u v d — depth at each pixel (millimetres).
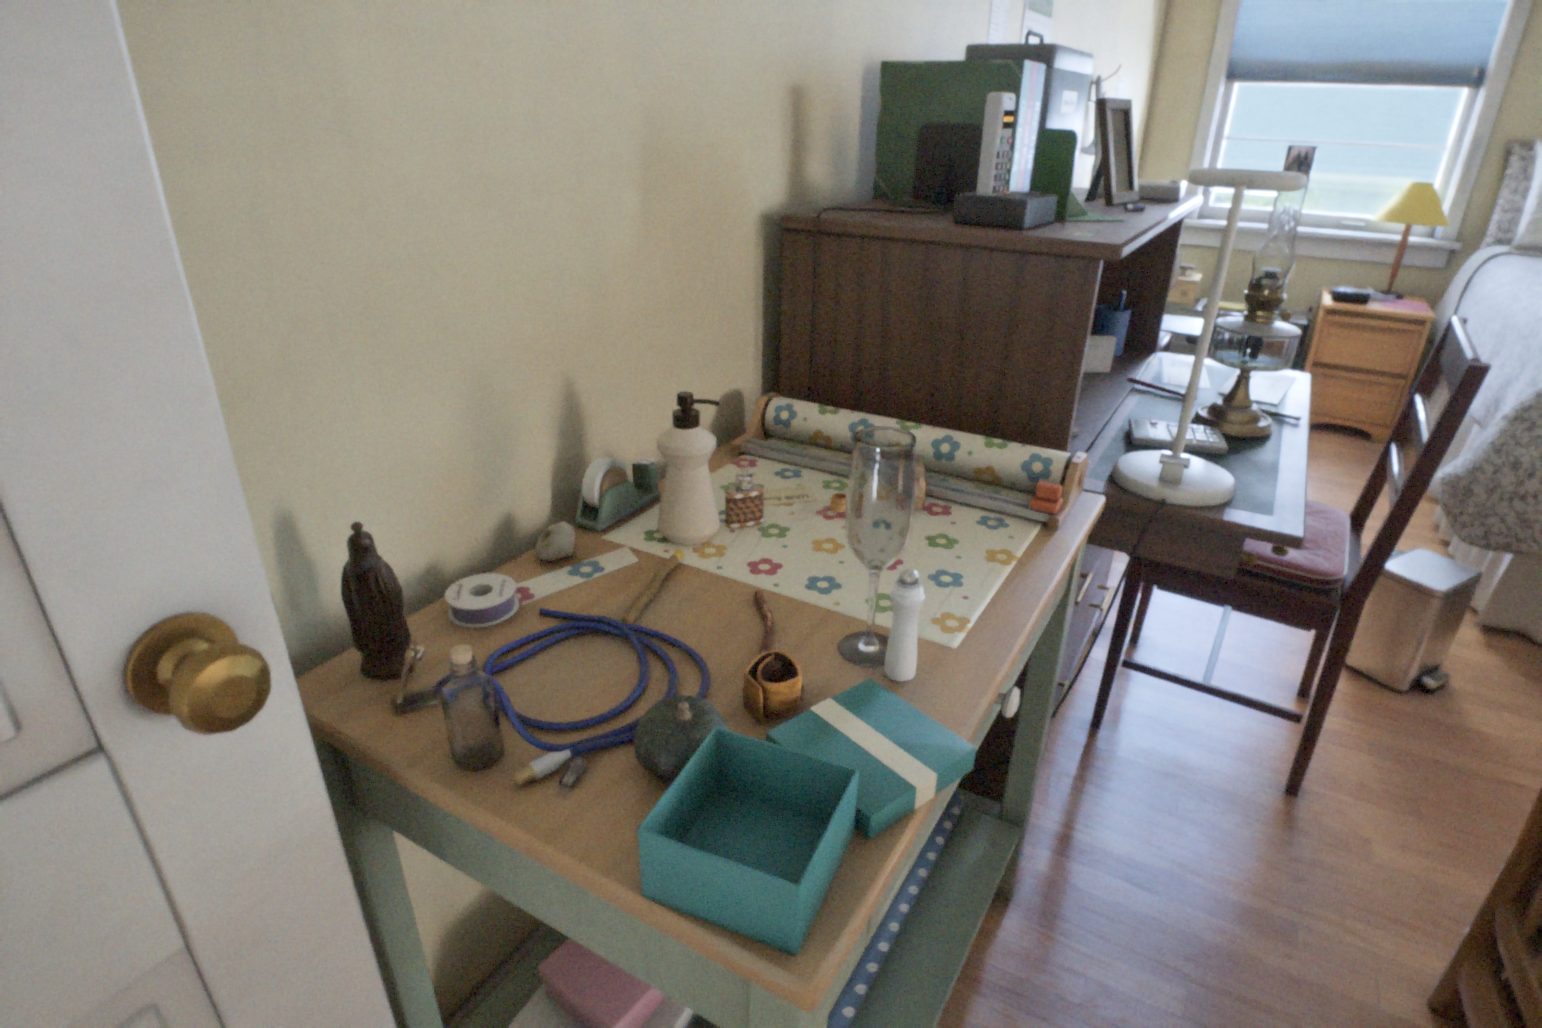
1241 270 4036
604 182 1004
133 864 497
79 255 403
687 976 599
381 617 735
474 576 884
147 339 437
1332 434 3680
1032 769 1319
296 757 574
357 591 724
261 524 739
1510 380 2429
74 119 387
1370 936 1405
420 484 878
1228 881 1509
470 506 944
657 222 1105
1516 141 3361
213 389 473
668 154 1091
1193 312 4210
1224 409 1444
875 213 1326
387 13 725
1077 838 1598
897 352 1288
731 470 1211
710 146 1163
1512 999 1164
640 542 1008
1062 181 1274
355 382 786
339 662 783
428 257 821
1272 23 3639
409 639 762
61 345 406
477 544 967
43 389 404
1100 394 1638
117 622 458
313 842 602
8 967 451
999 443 1146
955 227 1184
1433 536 2785
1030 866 1537
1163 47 3861
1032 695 1270
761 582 928
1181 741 1850
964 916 1215
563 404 1034
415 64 760
